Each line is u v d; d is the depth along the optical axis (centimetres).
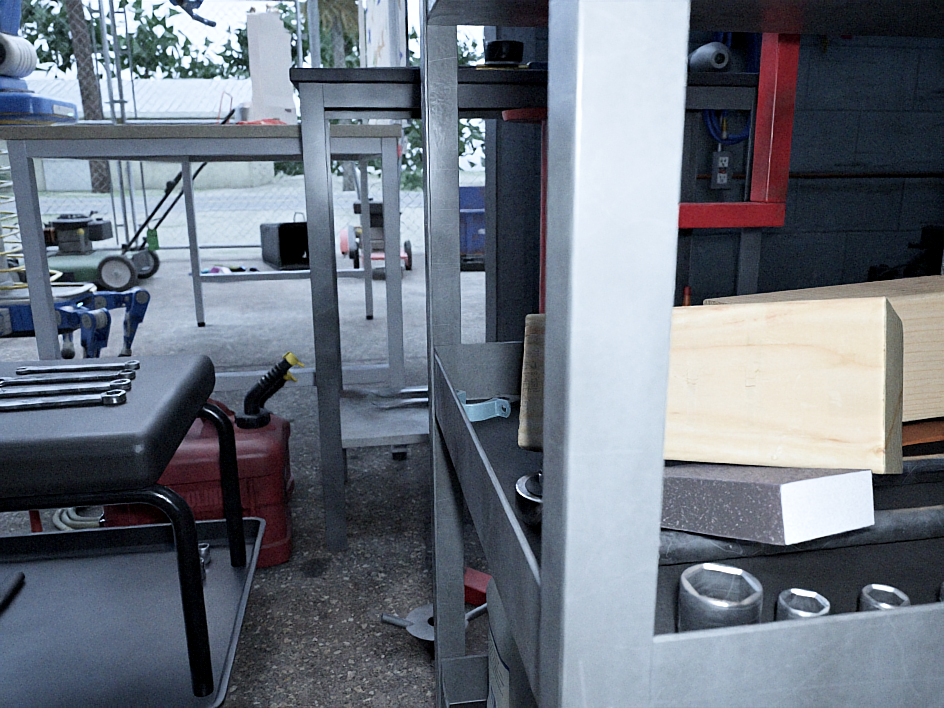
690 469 39.9
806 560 38.8
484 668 73.2
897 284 54.3
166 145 143.9
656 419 22.0
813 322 38.1
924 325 49.7
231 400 212.1
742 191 251.6
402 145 499.5
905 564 38.3
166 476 115.4
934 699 26.8
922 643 26.1
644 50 19.4
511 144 225.9
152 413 75.2
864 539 38.9
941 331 50.0
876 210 261.0
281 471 122.7
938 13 54.6
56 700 78.1
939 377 50.6
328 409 122.5
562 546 23.0
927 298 49.4
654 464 22.4
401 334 160.8
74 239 410.3
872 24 59.0
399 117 140.8
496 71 112.9
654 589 23.4
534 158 237.9
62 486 68.8
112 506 115.5
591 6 18.9
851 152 254.4
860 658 25.8
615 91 19.5
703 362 41.1
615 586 23.2
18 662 84.2
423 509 143.6
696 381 41.2
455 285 63.9
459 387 65.8
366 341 282.6
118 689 79.8
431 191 61.7
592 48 19.2
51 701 78.0
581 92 19.4
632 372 21.5
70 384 85.3
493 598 63.0
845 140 253.0
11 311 212.0
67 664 83.9
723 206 93.2
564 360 21.8
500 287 245.8
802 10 53.6
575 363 21.2
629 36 19.3
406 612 110.3
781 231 257.2
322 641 103.7
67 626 90.9
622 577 23.1
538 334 47.4
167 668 83.2
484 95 115.0
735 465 40.8
